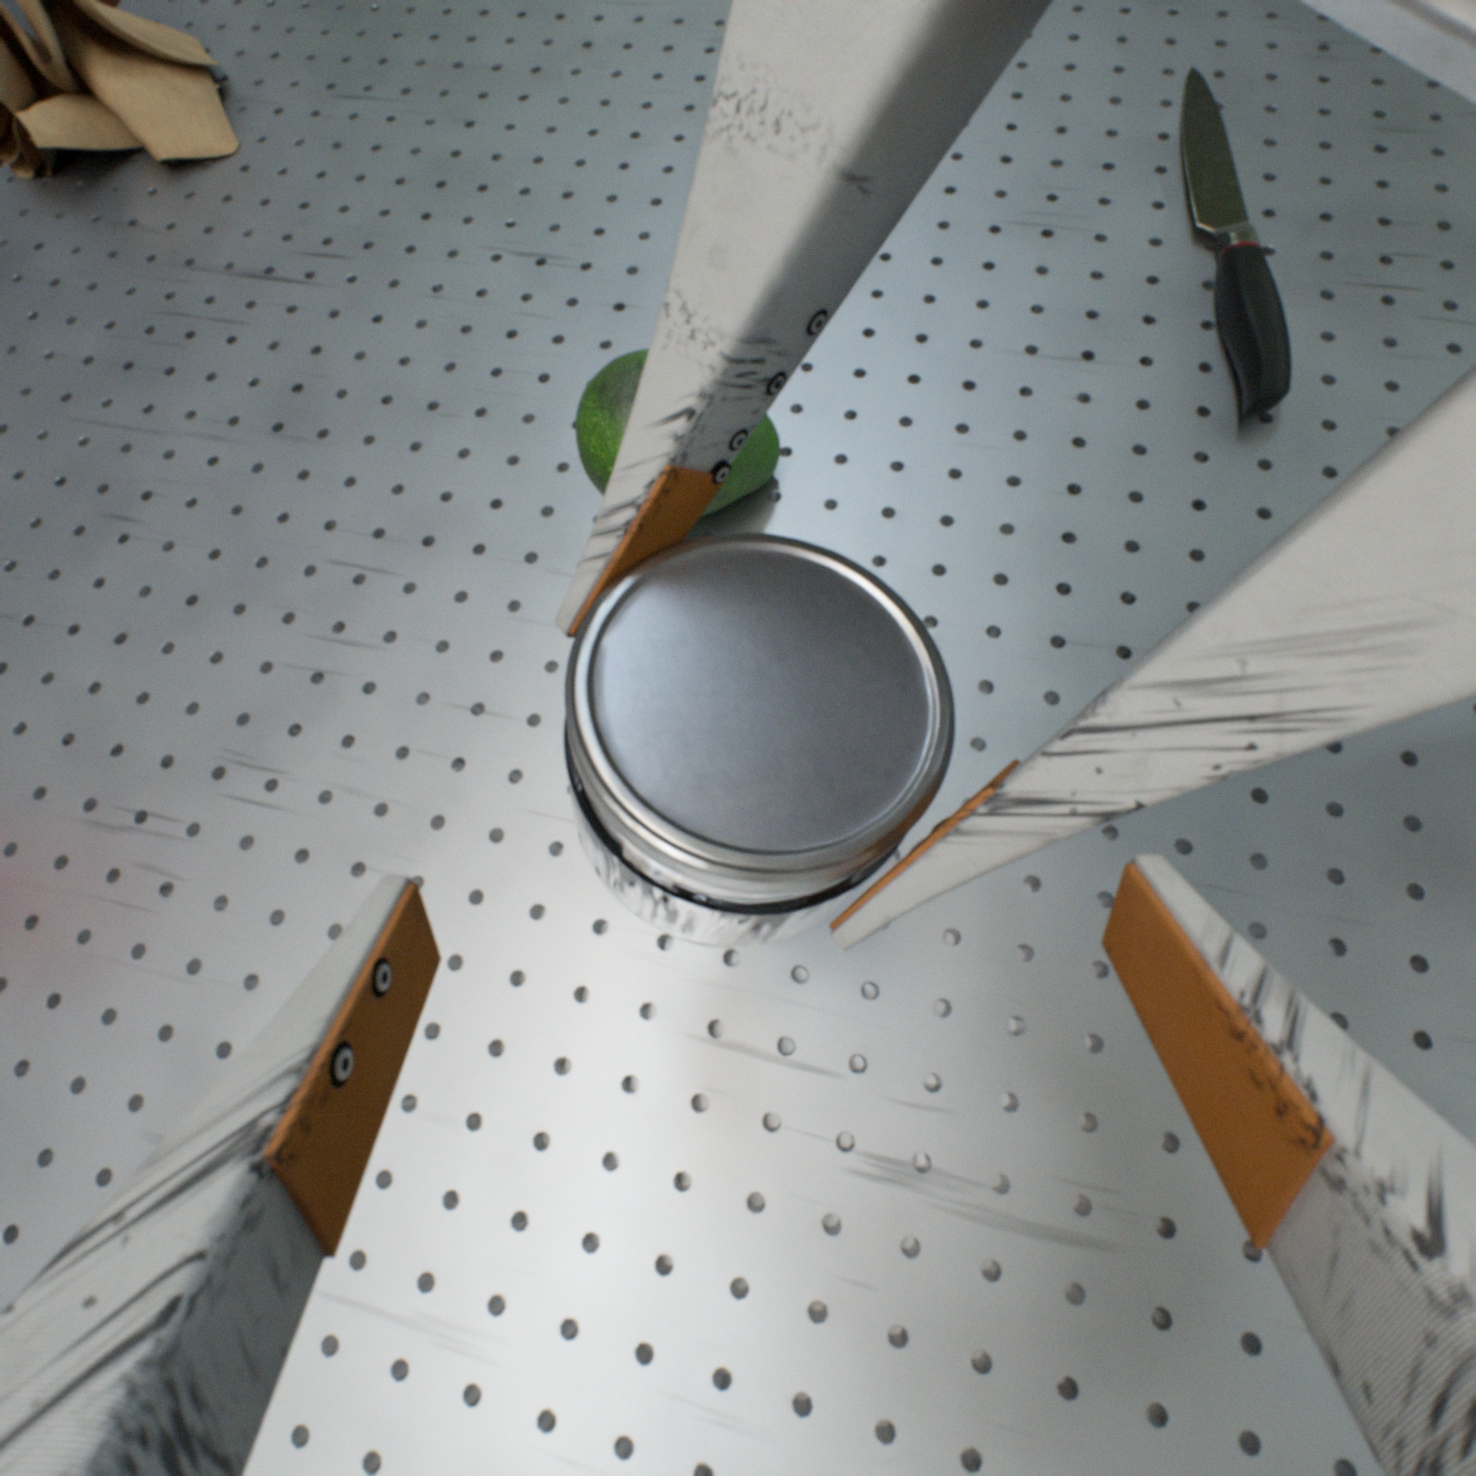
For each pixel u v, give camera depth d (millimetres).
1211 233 390
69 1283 62
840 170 108
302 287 435
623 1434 247
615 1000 292
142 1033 304
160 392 418
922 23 98
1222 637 94
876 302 394
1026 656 324
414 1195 276
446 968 302
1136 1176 258
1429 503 81
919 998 283
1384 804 291
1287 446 346
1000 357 376
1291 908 282
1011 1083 271
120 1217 66
